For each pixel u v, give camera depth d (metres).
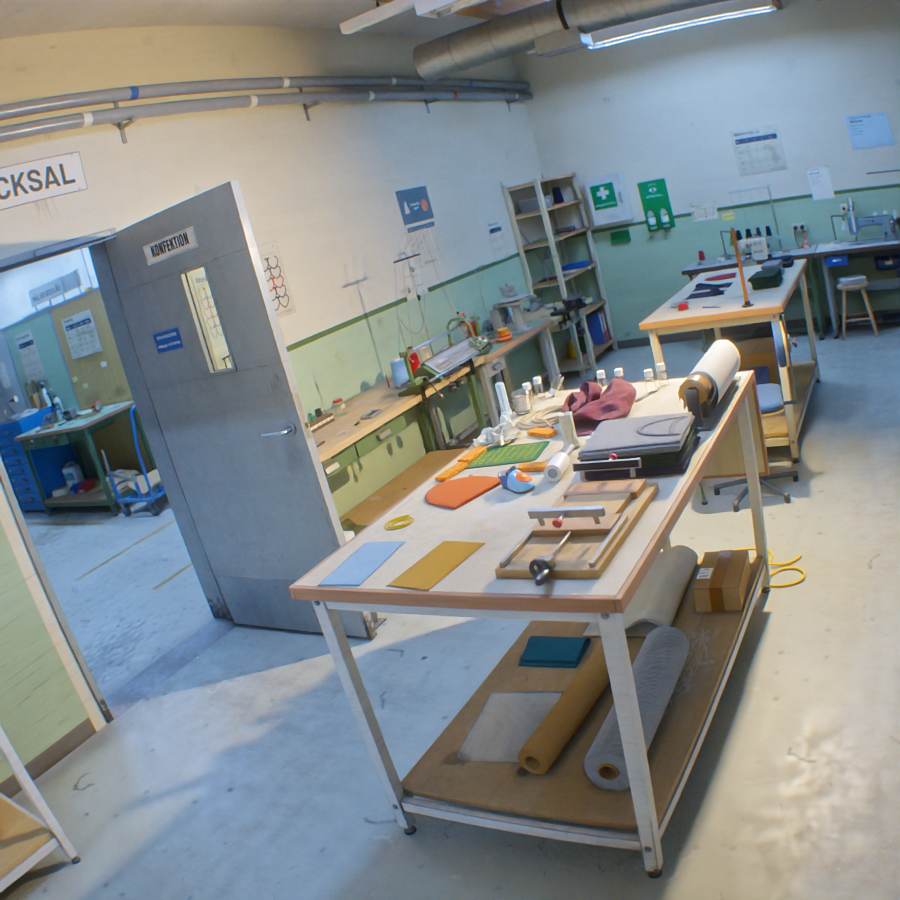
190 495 3.855
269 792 2.657
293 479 3.442
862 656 2.467
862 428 4.360
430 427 5.607
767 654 2.677
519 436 2.816
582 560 1.733
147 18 3.589
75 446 7.937
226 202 3.072
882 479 3.670
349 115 5.186
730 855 1.858
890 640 2.487
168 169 3.884
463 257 6.299
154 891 2.209
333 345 4.930
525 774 2.204
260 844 2.384
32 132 3.075
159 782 2.834
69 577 5.550
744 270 5.263
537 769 2.178
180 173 3.954
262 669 3.566
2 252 3.068
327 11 4.576
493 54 4.760
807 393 4.772
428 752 2.423
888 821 1.737
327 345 4.883
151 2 3.368
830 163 6.301
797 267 4.901
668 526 1.855
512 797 2.121
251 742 2.998
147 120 3.759
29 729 3.007
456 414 6.047
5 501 3.052
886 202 6.162
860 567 3.001
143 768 2.948
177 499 4.015
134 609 4.643
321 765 2.757
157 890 2.213
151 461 7.285
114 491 6.750
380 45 5.534
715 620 2.692
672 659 2.357
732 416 2.488
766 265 4.723
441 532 2.160
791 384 4.946
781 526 3.554
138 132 3.711
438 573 1.913
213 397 3.512
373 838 2.316
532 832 2.027
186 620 4.305
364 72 5.352
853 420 4.518
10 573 3.039
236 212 3.065
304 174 4.783
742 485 4.114
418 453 5.606
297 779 2.703
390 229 5.505
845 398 4.917
